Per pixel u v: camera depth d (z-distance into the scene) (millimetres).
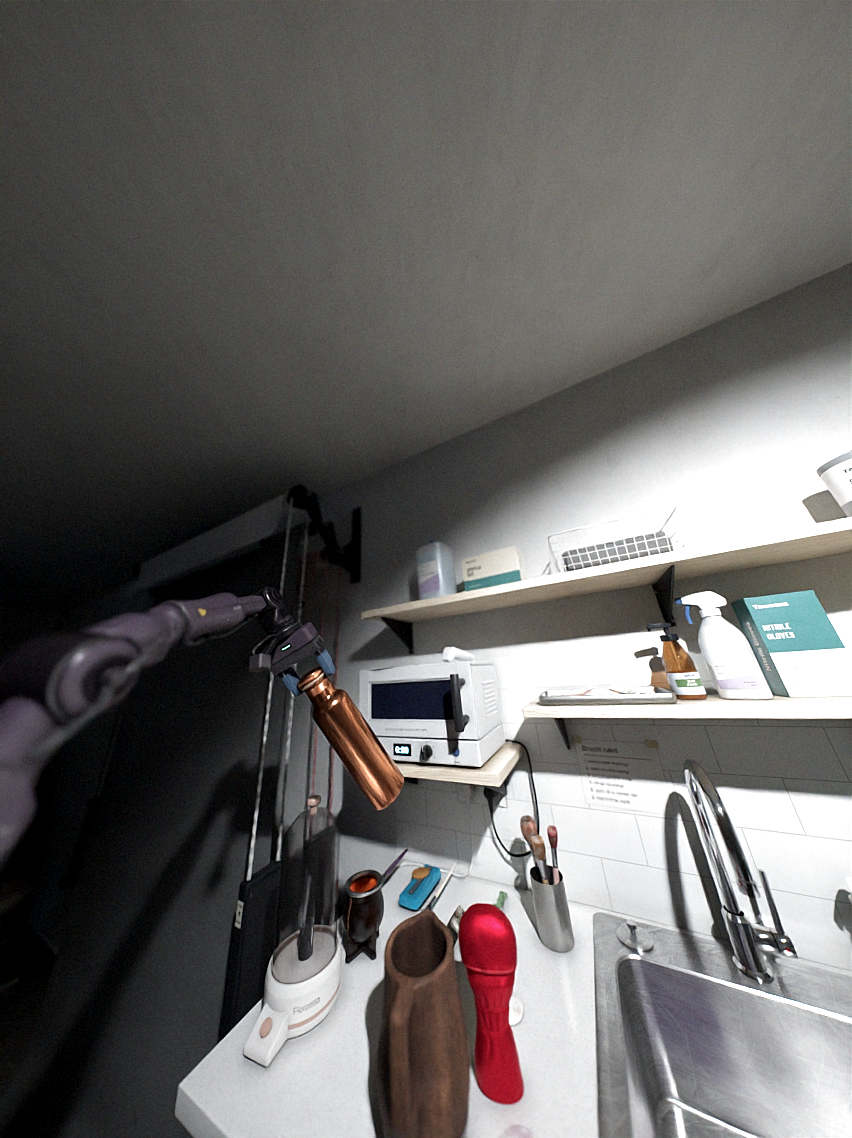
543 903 637
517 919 691
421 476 1399
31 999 1515
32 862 2161
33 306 805
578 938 633
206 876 1001
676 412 944
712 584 782
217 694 1259
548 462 1107
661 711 606
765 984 519
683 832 677
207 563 1266
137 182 622
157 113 549
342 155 607
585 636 888
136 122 556
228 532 1413
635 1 484
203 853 1037
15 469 1366
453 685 693
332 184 642
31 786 228
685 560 650
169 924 1017
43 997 1521
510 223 717
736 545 609
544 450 1130
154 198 643
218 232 698
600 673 838
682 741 720
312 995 512
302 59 511
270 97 542
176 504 1710
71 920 1294
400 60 517
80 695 245
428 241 737
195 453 1349
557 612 944
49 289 774
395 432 1312
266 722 924
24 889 1549
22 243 693
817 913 565
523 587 794
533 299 870
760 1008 502
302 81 529
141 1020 957
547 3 481
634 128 600
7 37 477
